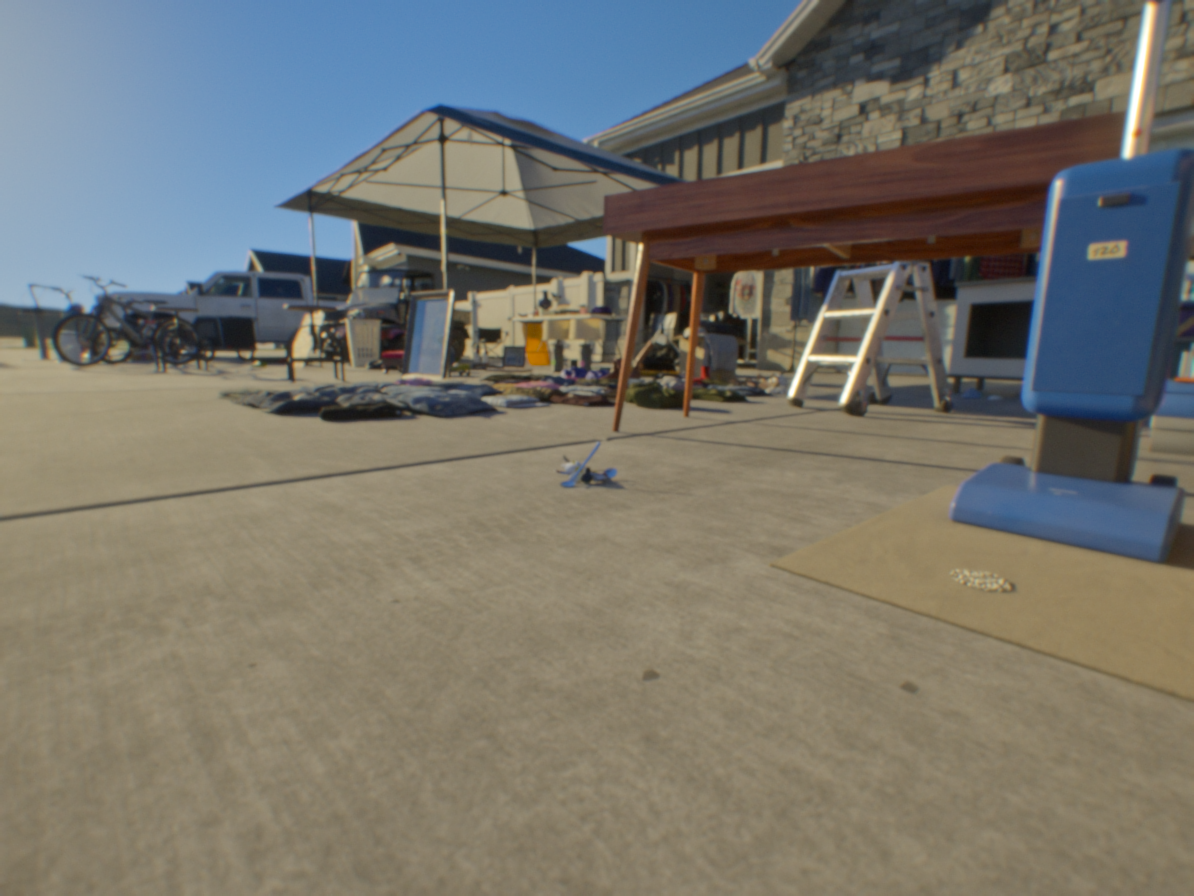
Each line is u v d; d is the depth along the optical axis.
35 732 0.484
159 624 0.671
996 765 0.461
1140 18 5.447
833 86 7.584
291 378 4.698
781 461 1.700
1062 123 1.357
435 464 1.589
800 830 0.396
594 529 1.043
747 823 0.401
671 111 9.280
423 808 0.410
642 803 0.418
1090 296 1.032
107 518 1.067
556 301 12.193
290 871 0.360
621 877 0.359
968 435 2.284
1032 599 0.758
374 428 2.249
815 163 1.673
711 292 13.152
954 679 0.581
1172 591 0.790
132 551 0.902
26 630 0.653
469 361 11.658
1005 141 1.421
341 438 2.001
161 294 11.918
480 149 7.499
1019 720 0.518
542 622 0.689
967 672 0.594
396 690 0.550
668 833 0.392
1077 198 1.029
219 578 0.804
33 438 1.914
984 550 0.943
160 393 3.615
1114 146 1.312
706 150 9.286
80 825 0.392
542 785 0.433
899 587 0.790
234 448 1.785
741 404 3.429
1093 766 0.461
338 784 0.431
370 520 1.077
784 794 0.428
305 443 1.892
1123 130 1.300
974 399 4.029
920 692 0.558
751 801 0.421
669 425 2.455
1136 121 1.054
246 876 0.356
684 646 0.638
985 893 0.352
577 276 20.356
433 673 0.579
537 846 0.380
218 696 0.536
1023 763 0.464
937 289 6.255
